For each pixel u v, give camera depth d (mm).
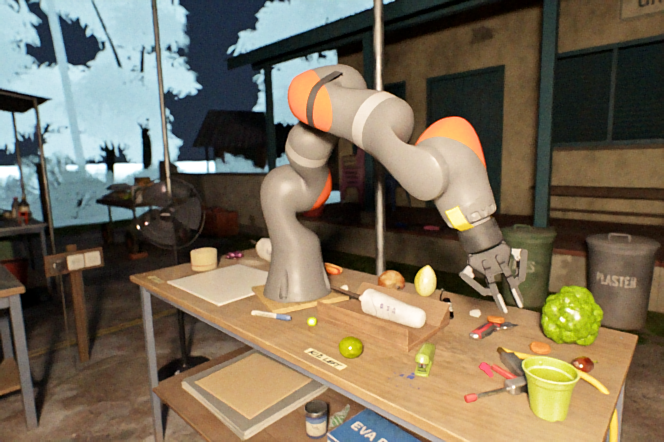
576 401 759
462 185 696
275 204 1248
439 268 4431
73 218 8660
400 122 790
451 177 686
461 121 730
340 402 1618
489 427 693
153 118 19176
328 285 1355
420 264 4597
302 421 1506
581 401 759
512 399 770
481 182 705
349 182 7027
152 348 1739
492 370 876
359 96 845
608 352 942
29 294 3951
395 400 776
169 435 1857
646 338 2704
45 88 20020
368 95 839
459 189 699
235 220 6899
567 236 4077
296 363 958
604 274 2859
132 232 5383
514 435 671
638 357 2458
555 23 3468
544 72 3570
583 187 4782
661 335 2742
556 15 3460
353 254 5249
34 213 8518
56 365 2533
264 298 1311
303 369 1007
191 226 2243
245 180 6814
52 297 3773
